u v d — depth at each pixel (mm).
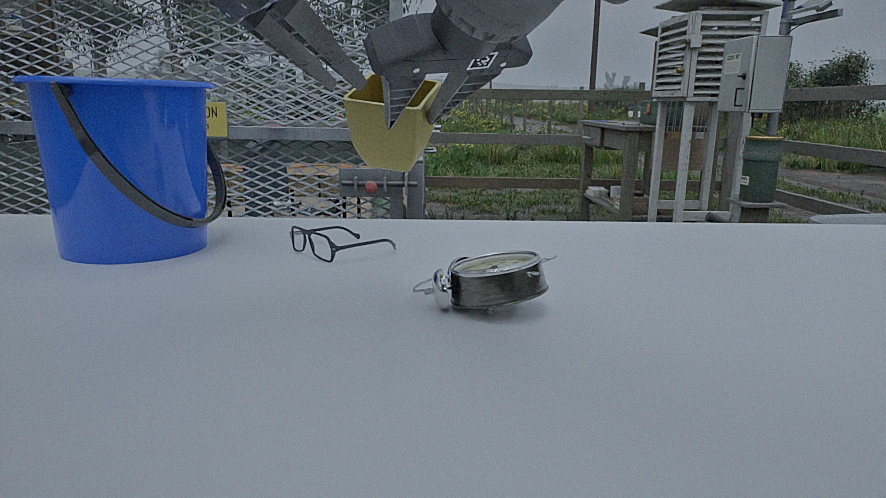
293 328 693
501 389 555
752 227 1304
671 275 932
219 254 1013
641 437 481
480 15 463
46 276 878
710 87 3626
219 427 486
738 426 501
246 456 447
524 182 5220
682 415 516
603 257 1033
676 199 3393
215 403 523
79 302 771
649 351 646
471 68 571
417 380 570
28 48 4415
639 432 488
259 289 832
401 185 1518
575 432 486
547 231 1233
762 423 506
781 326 727
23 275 882
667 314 760
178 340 656
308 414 506
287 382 562
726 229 1280
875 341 688
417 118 661
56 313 732
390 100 615
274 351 630
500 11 455
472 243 1119
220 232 1176
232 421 495
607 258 1027
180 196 974
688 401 540
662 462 448
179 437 471
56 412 507
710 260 1025
